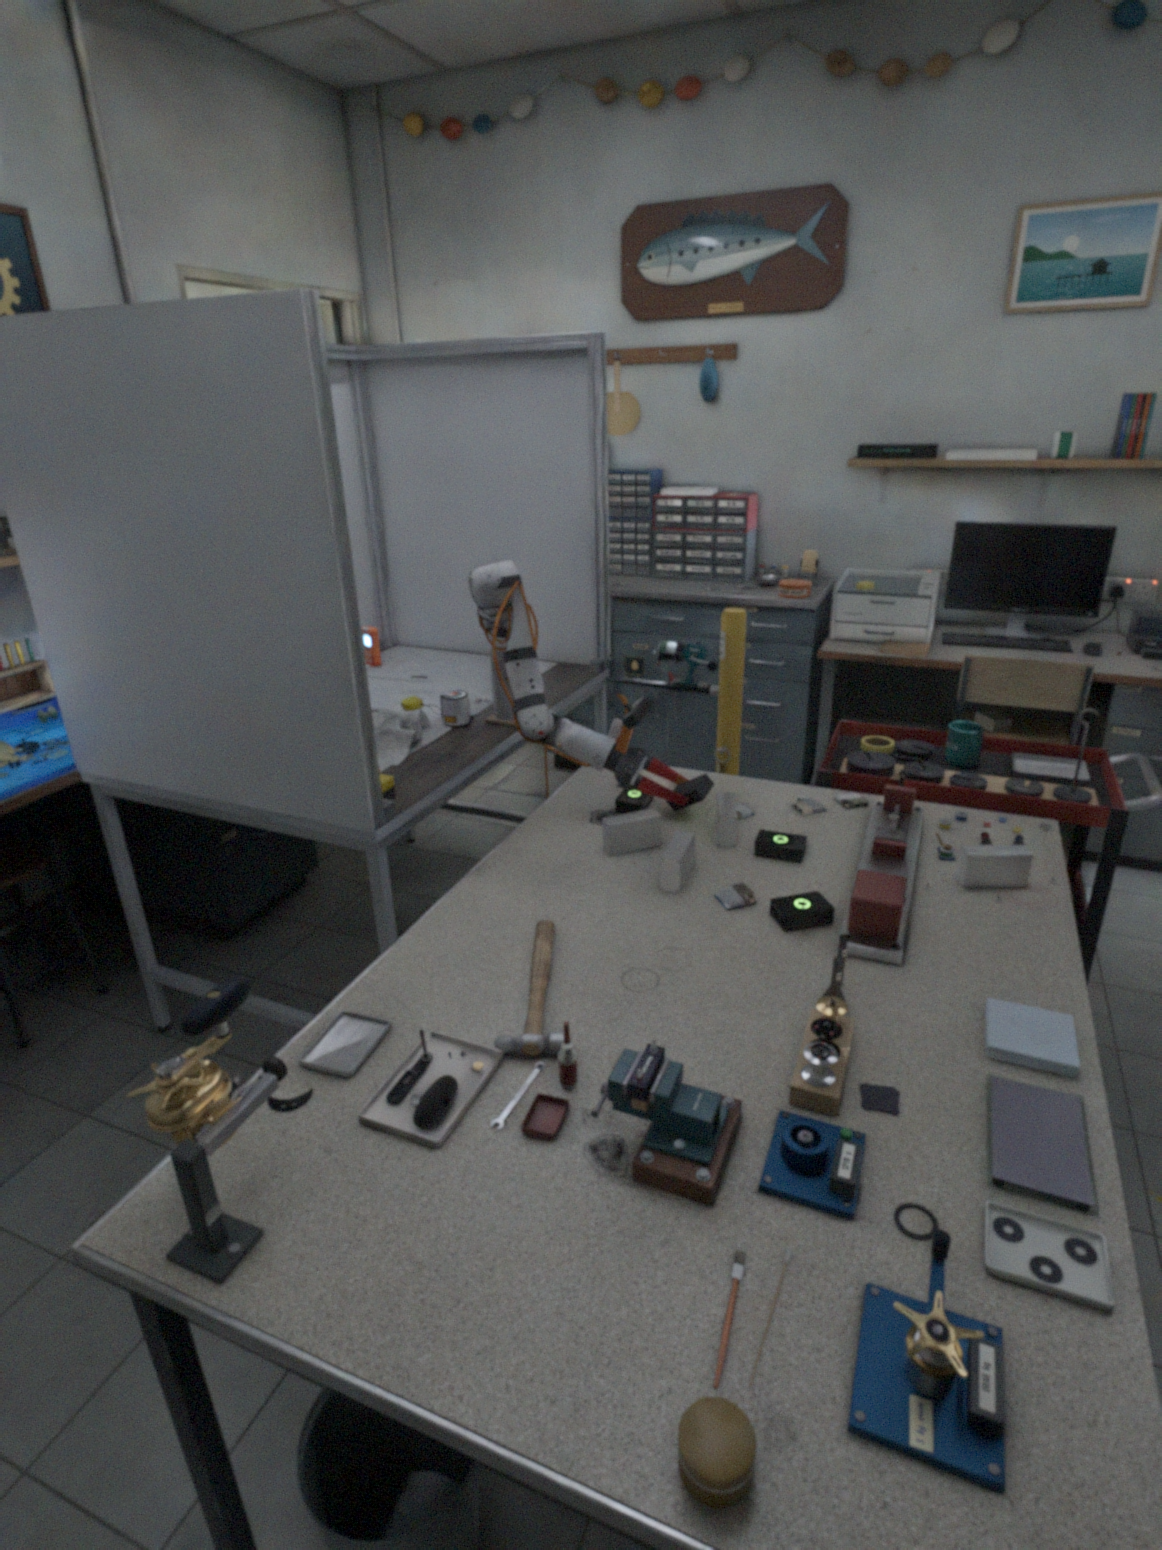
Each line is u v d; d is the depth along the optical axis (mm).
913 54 2945
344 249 3885
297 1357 817
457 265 3820
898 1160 1009
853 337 3324
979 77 2900
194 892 2818
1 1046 2413
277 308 1433
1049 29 2790
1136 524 3188
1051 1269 875
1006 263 3055
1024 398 3181
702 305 3473
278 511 1585
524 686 1845
